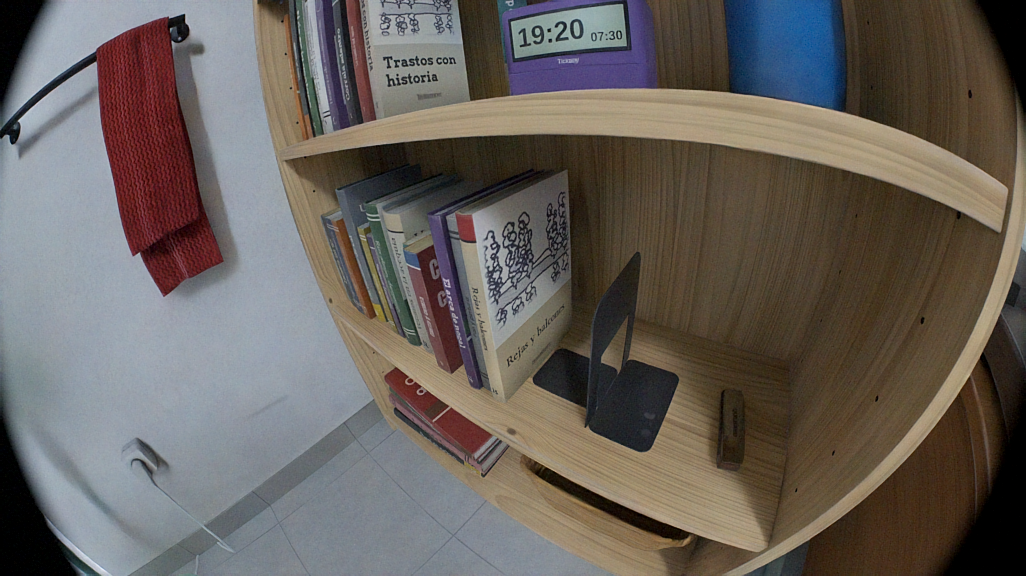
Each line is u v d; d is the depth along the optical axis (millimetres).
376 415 801
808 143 77
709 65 270
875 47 112
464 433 542
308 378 629
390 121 215
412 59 289
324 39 292
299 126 461
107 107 165
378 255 417
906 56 69
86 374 188
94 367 209
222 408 455
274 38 370
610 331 297
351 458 698
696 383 345
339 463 681
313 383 640
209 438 423
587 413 307
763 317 342
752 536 167
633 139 366
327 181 533
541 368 408
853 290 187
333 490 607
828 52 96
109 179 227
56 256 137
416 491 623
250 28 366
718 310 383
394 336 497
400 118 206
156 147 263
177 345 376
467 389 390
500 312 318
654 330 443
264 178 484
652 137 116
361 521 542
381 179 470
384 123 220
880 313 131
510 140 482
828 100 109
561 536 446
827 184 234
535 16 185
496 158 515
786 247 293
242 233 470
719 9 230
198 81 325
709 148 312
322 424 668
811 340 274
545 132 145
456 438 533
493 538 517
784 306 317
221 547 372
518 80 216
